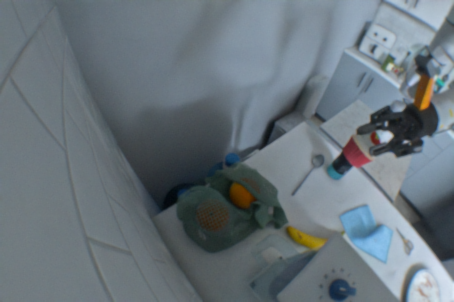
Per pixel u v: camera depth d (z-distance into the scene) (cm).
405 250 36.2
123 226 17.1
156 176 94.4
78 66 35.9
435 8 64.5
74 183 10.8
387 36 106.3
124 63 45.8
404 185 132.6
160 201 116.3
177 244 38.8
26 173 5.7
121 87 50.4
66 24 28.7
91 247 8.4
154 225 40.9
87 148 18.6
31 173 6.1
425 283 28.4
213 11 50.5
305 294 14.7
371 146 29.1
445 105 19.9
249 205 40.8
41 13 13.5
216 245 39.3
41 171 7.1
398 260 35.0
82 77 36.9
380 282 14.5
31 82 8.8
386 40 108.8
